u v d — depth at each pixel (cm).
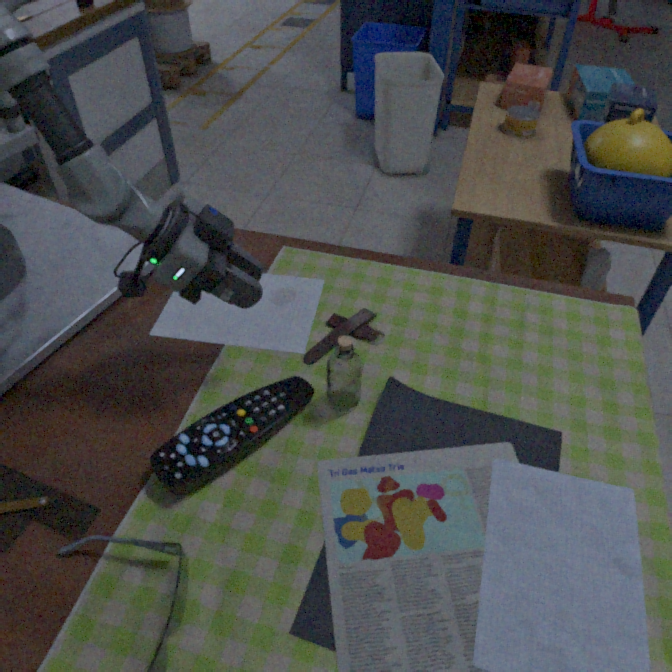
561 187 141.4
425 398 63.8
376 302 75.9
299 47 423.9
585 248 202.9
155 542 48.1
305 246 85.2
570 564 50.0
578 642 45.0
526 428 61.0
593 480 56.3
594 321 73.4
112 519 53.2
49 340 67.4
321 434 60.4
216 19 480.7
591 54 422.4
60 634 45.4
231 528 52.6
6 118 75.2
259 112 335.1
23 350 66.2
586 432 60.6
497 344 70.3
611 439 60.0
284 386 62.8
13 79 42.9
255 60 402.6
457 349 69.6
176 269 52.4
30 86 43.9
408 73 276.0
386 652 44.8
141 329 72.1
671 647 44.5
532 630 45.8
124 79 203.3
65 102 175.4
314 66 393.3
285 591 48.4
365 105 321.4
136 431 60.6
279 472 57.0
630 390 64.7
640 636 45.4
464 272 80.9
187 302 75.8
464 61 350.9
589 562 50.1
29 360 65.4
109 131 201.5
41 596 47.8
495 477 56.4
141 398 63.9
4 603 47.2
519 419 61.9
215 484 55.9
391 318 73.6
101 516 53.4
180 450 55.2
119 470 57.1
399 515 53.5
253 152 297.3
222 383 65.5
